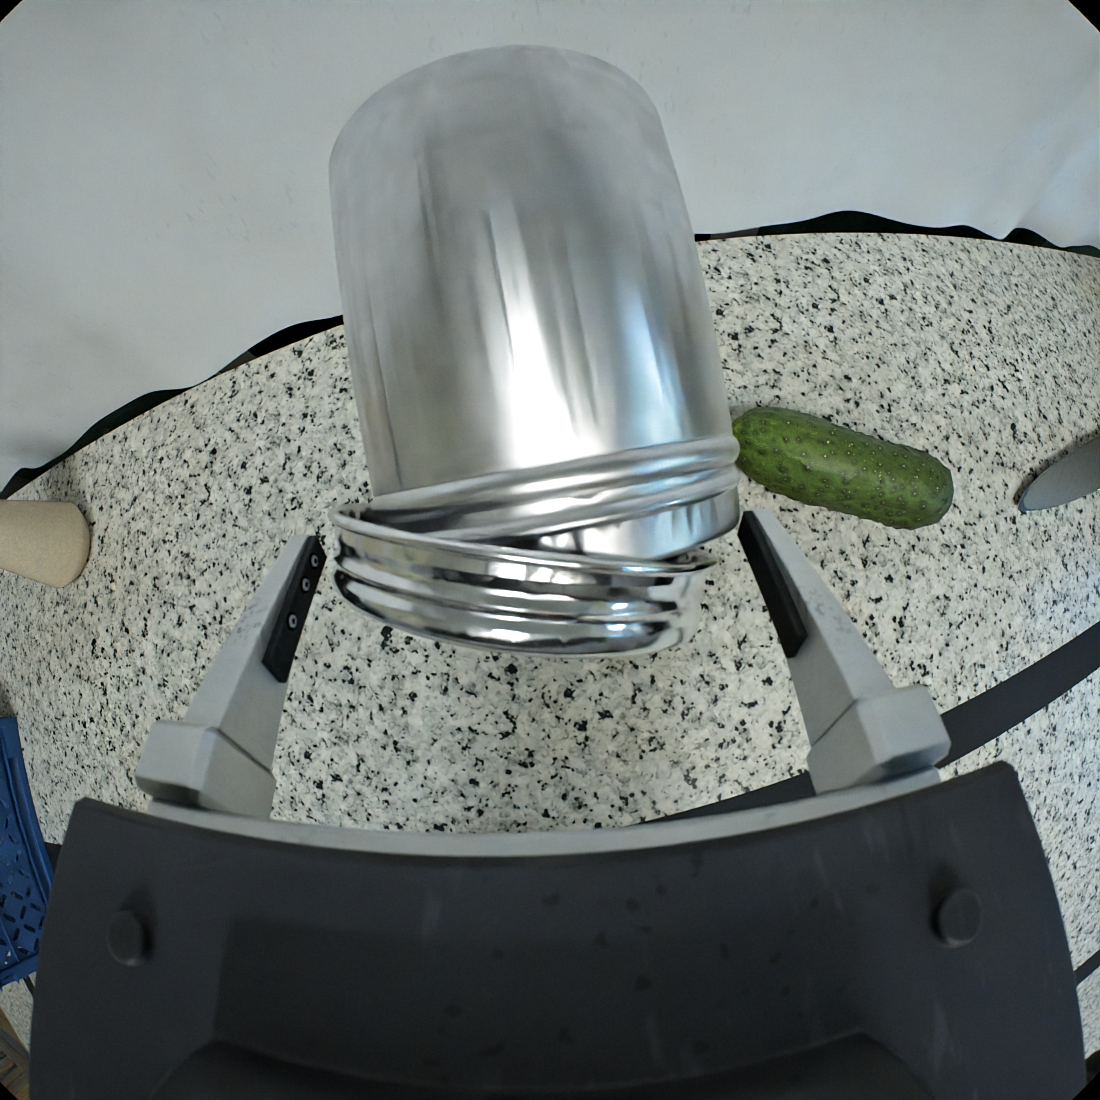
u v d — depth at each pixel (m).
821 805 0.052
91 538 0.302
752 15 0.129
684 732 0.252
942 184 0.231
